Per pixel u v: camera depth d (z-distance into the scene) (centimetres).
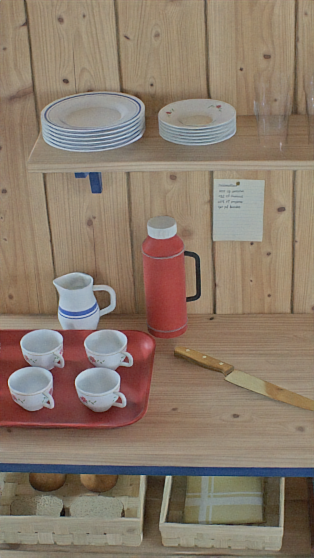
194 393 200.9
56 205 213.7
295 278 218.6
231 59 194.5
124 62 196.4
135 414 195.7
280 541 207.8
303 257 215.8
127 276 221.8
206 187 209.5
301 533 213.5
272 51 193.1
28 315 227.1
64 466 194.2
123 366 209.2
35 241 218.6
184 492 225.3
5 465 195.2
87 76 198.4
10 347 216.6
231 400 198.5
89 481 225.0
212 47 193.5
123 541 211.5
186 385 203.2
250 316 222.8
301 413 194.1
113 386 199.1
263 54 193.5
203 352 212.4
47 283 224.1
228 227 213.2
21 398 194.1
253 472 191.6
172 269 208.5
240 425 192.0
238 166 182.7
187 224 213.8
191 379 204.8
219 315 223.7
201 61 195.6
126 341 206.0
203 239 215.7
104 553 212.5
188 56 194.9
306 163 181.5
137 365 209.3
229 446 187.1
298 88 196.5
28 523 209.9
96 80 198.7
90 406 194.3
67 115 192.5
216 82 197.2
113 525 208.8
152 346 210.3
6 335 217.5
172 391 201.8
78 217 214.8
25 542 213.8
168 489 217.7
